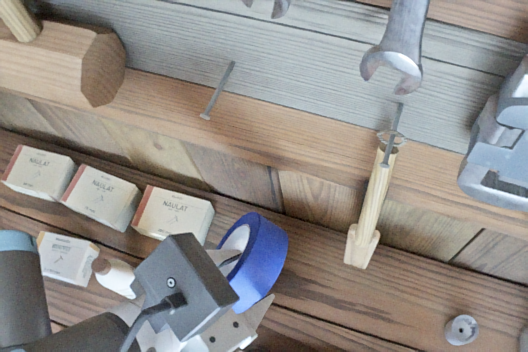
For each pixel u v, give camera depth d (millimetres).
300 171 583
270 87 430
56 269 749
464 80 335
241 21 357
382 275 767
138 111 576
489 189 357
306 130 483
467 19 283
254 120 500
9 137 902
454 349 718
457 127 391
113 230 817
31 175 814
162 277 334
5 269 380
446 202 527
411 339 727
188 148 694
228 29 371
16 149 837
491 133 288
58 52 385
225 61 415
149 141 720
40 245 766
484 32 291
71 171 840
